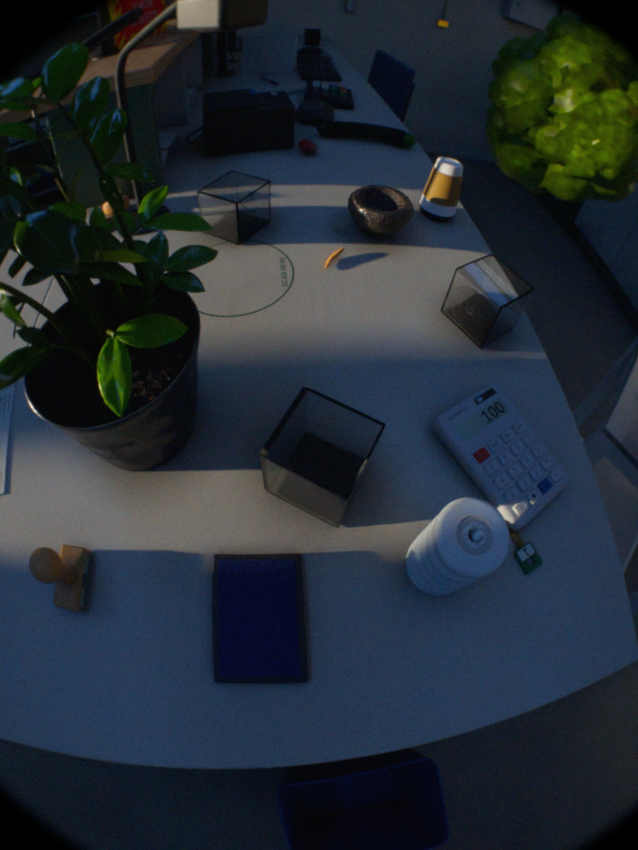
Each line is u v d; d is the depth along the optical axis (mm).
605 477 1014
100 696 300
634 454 599
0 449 403
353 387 481
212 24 234
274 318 522
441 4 1391
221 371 478
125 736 285
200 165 721
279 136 735
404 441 453
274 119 697
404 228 643
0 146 209
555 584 386
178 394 334
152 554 373
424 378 495
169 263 298
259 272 562
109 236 229
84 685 302
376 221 566
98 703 296
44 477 396
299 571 370
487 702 327
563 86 153
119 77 380
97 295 352
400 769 827
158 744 287
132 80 451
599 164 179
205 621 350
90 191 613
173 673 323
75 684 301
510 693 331
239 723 307
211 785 789
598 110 150
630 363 757
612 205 1623
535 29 1453
